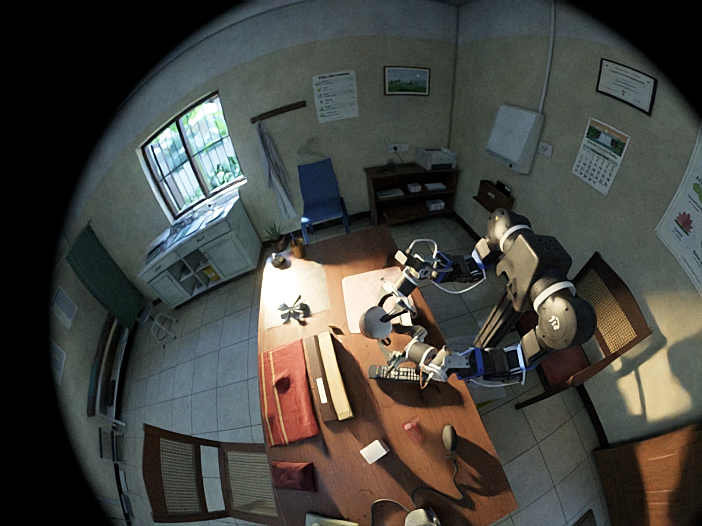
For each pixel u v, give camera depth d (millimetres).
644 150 335
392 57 946
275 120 1166
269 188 1714
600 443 1088
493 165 1538
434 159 1814
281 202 1873
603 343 922
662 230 459
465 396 675
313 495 485
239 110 879
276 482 456
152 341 1525
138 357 1365
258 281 1996
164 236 1241
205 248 1476
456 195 2330
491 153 1344
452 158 1851
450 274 665
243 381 1403
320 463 547
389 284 652
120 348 1153
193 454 561
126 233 851
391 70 1076
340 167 1892
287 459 542
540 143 971
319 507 464
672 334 522
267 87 826
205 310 1793
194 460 544
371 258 1028
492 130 1220
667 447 402
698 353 334
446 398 672
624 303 758
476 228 2212
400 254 530
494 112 1159
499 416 1311
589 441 1120
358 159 1883
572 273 1215
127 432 765
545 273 367
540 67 505
